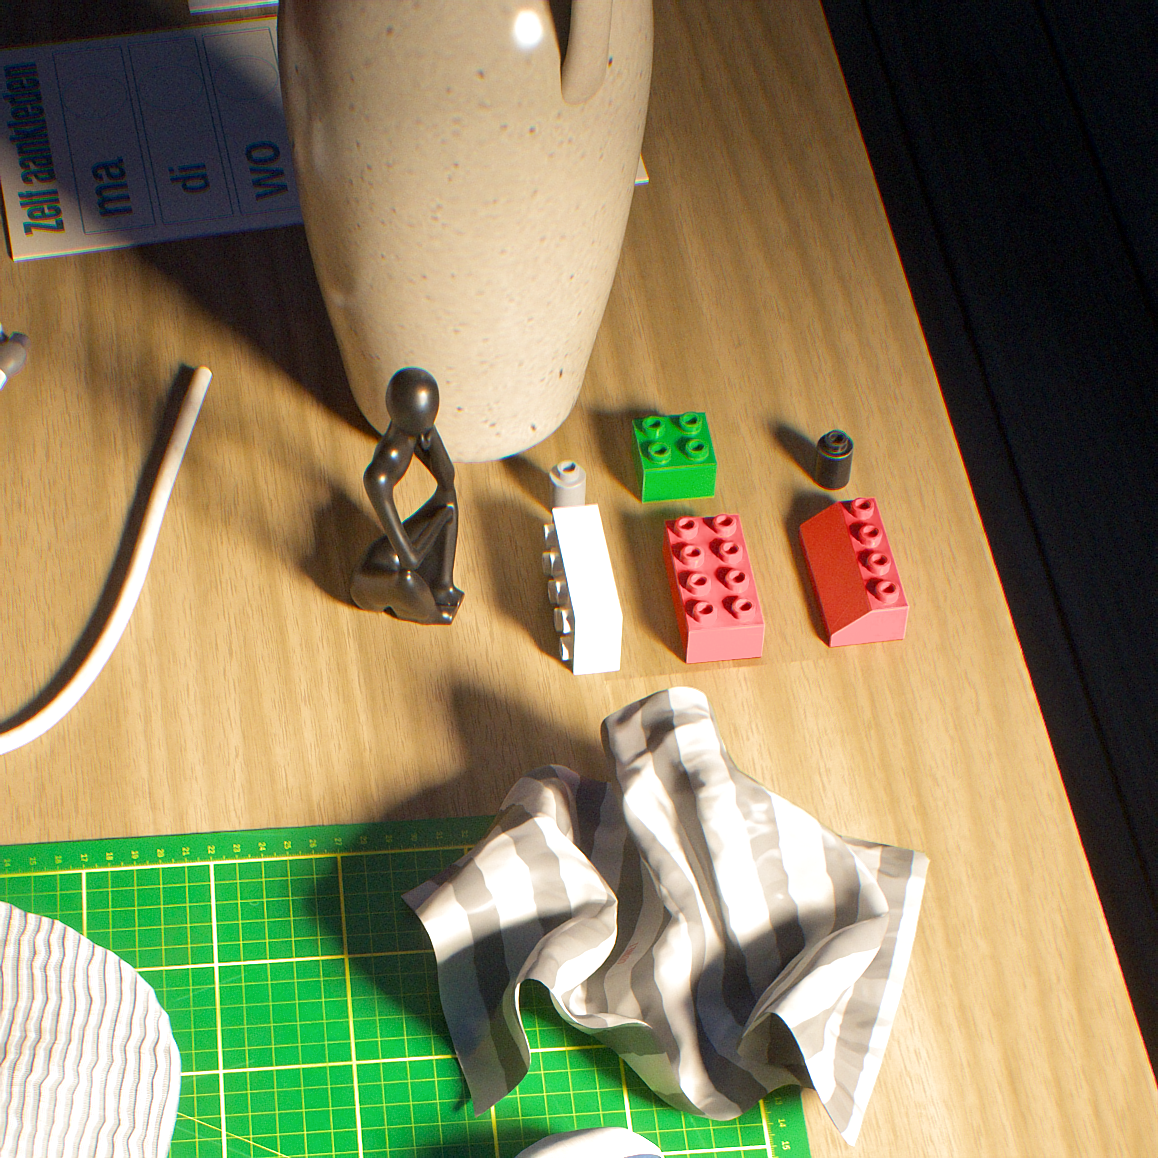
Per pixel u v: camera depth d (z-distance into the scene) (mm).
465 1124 1196
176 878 1262
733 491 1387
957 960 1243
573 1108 1200
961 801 1288
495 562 1363
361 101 1215
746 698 1320
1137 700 2280
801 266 1470
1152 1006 2126
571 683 1324
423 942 1244
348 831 1276
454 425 1357
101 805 1287
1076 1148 1193
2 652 1334
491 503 1383
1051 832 1279
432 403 1259
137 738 1307
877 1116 1201
